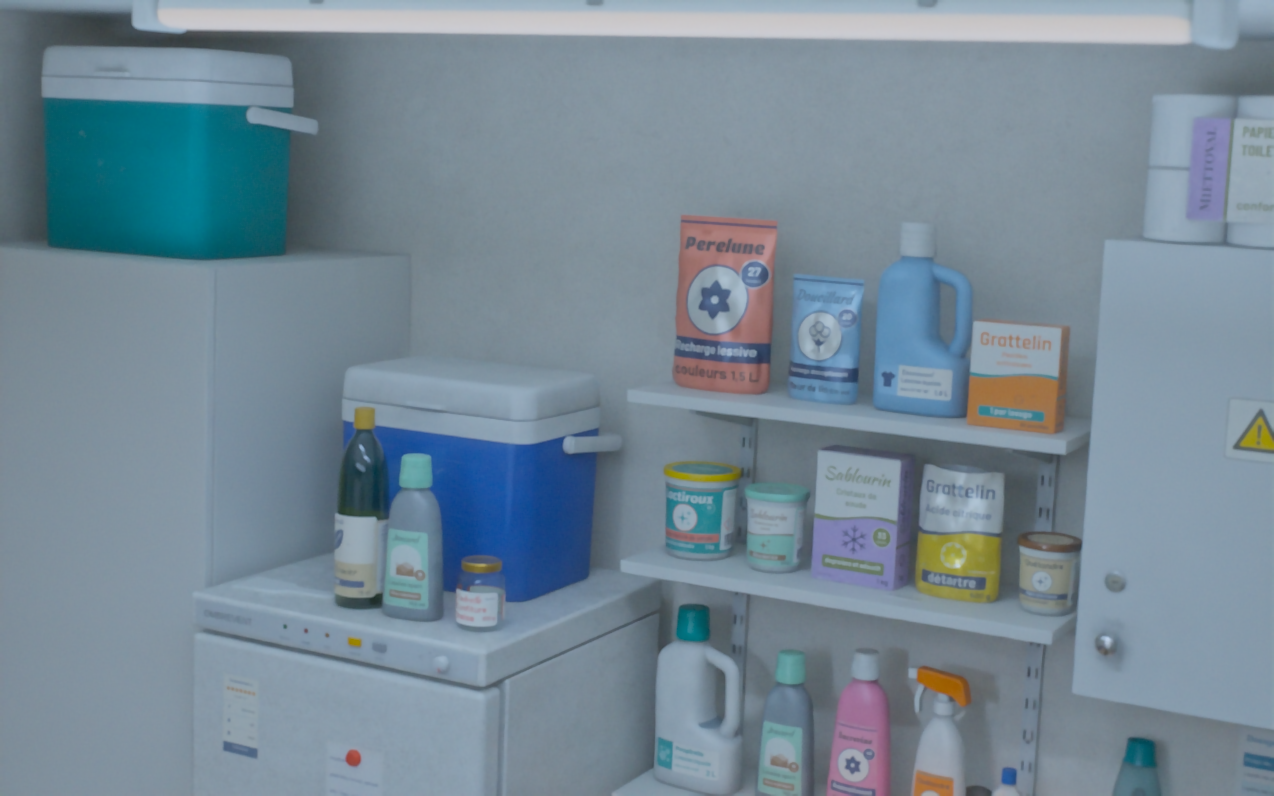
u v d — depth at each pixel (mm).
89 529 3063
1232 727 2735
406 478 2750
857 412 2744
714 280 2888
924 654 2957
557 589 2993
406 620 2774
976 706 2924
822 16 1785
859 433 2974
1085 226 2768
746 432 3055
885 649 2989
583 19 1912
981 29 1714
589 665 2910
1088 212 2764
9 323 3106
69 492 3077
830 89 2942
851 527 2810
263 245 3149
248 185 3097
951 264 2874
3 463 3145
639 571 2903
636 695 3063
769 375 2889
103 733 3093
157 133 3020
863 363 2960
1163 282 2493
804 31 1802
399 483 2973
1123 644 2567
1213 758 2753
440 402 2917
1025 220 2811
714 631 3136
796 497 2849
